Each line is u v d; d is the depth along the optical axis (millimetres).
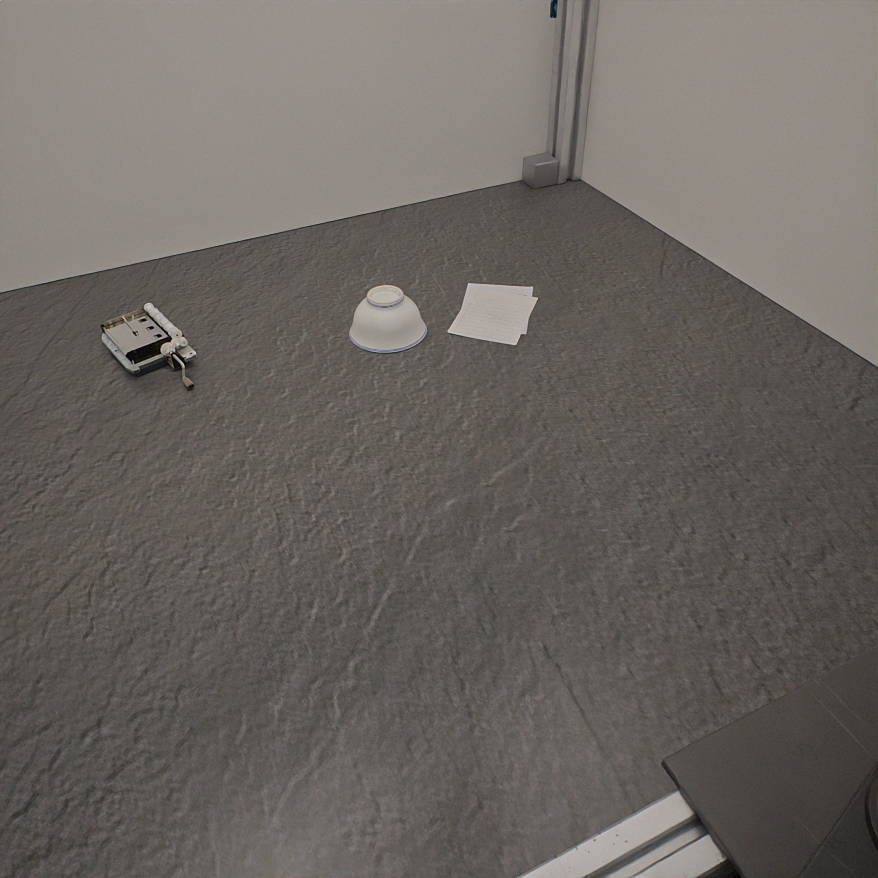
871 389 719
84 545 590
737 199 846
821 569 558
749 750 408
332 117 937
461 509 611
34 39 761
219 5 813
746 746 410
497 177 1092
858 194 708
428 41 933
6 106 785
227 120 886
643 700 482
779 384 728
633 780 443
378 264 926
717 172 861
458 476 640
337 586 555
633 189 1007
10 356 791
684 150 899
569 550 576
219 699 488
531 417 698
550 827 424
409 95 963
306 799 439
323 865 412
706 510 605
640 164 979
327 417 704
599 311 834
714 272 895
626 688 488
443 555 575
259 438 683
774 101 763
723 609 533
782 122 761
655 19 878
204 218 943
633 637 517
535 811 431
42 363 780
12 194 835
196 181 912
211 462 660
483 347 786
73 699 490
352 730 470
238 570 568
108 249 915
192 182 911
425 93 971
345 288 884
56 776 452
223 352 788
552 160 1074
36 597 553
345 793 441
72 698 491
